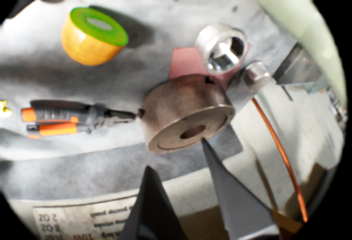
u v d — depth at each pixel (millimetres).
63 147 299
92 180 321
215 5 148
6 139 199
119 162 364
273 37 218
